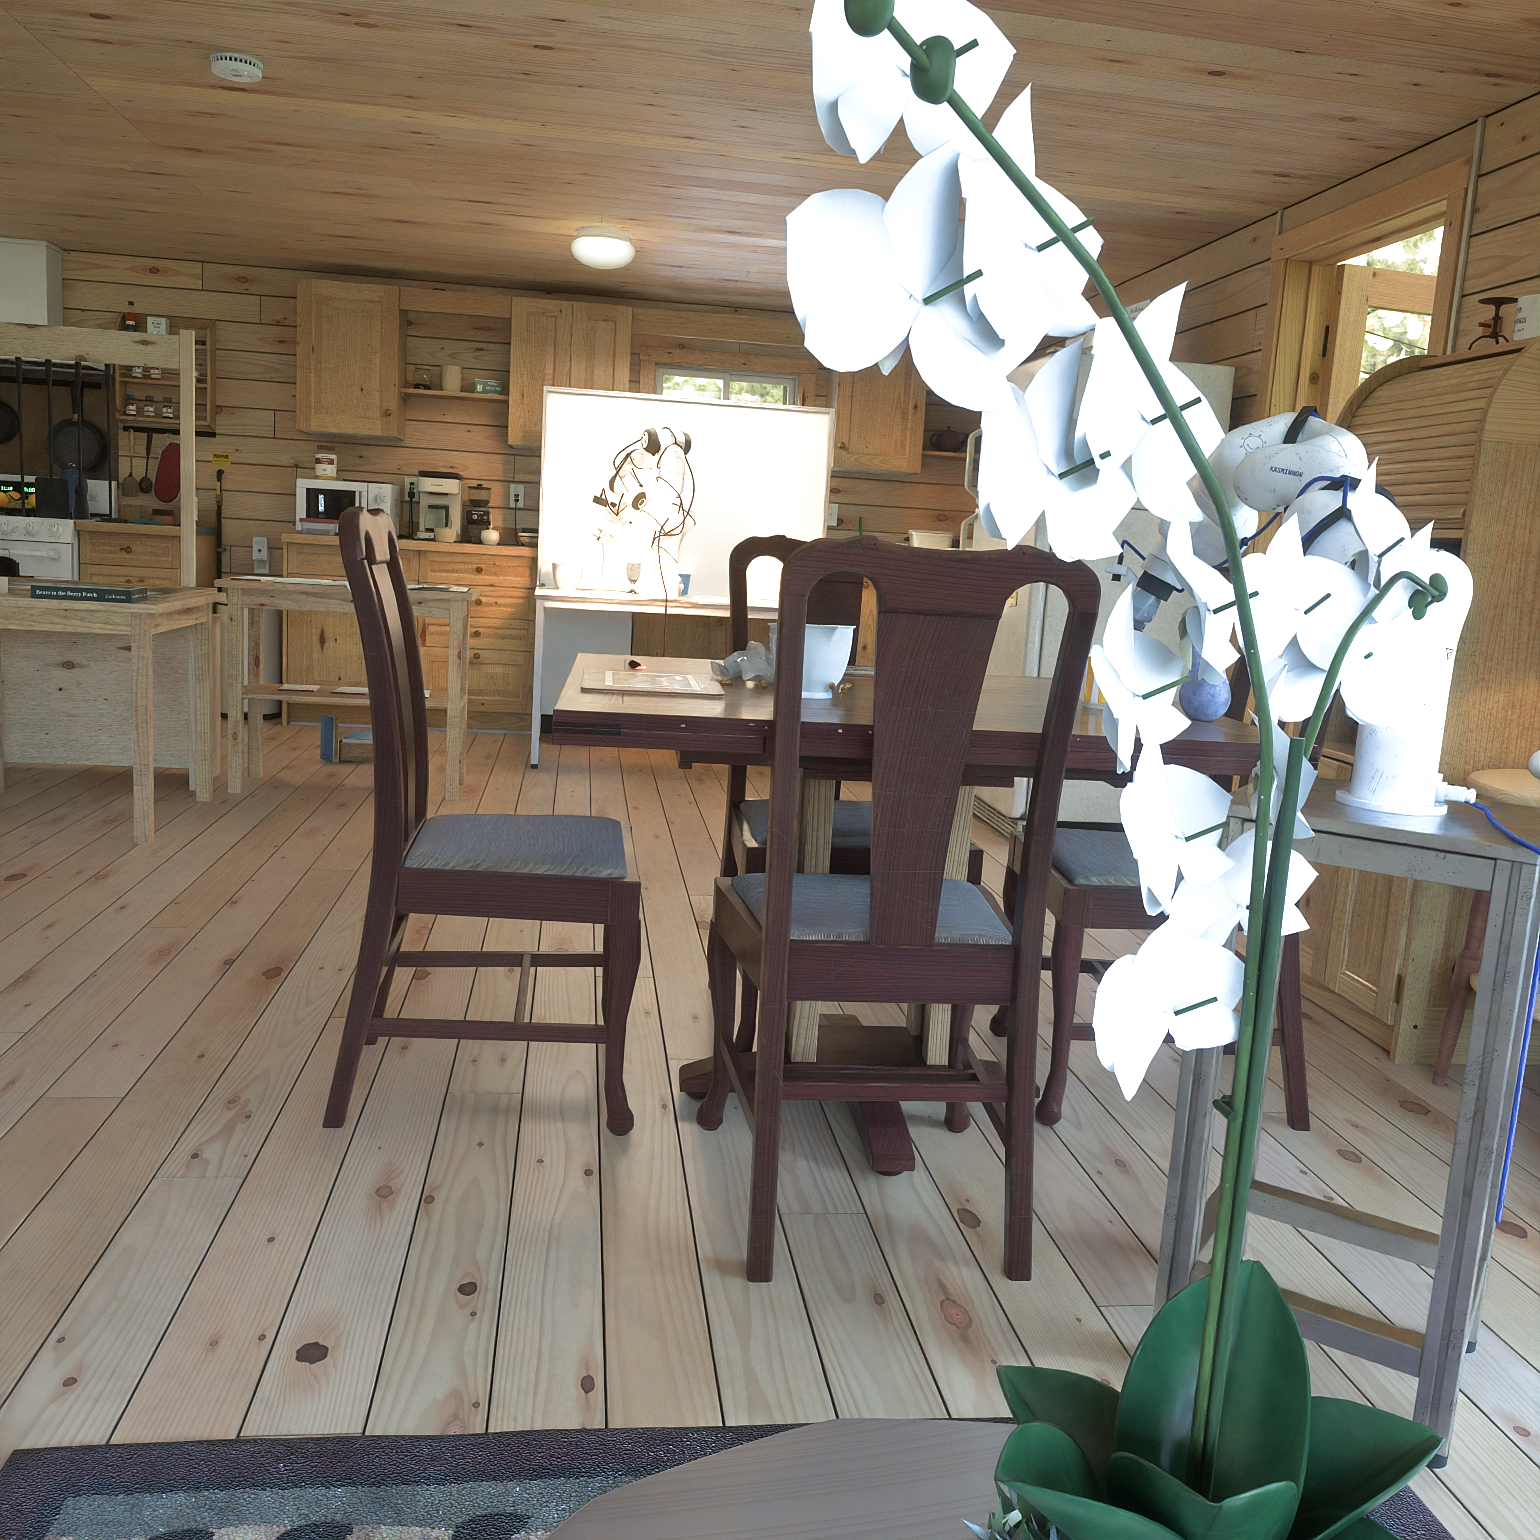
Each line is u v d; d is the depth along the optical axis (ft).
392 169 15.261
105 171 16.178
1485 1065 4.915
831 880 7.266
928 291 1.178
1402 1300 6.325
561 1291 5.968
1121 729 1.442
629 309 21.680
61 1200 6.478
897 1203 6.961
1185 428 1.328
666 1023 9.321
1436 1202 7.346
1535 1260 6.779
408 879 7.282
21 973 9.518
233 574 22.557
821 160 13.848
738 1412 5.216
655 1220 6.636
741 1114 7.921
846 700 7.312
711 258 19.048
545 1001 9.606
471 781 17.606
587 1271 6.142
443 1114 7.675
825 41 1.012
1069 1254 6.556
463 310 21.423
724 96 12.031
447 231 18.346
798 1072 7.075
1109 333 1.352
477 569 21.106
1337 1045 9.708
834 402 22.543
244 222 18.574
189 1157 6.984
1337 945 10.098
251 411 22.178
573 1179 7.003
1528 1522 4.875
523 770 18.629
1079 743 6.496
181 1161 6.936
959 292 1.196
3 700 15.553
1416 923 9.249
